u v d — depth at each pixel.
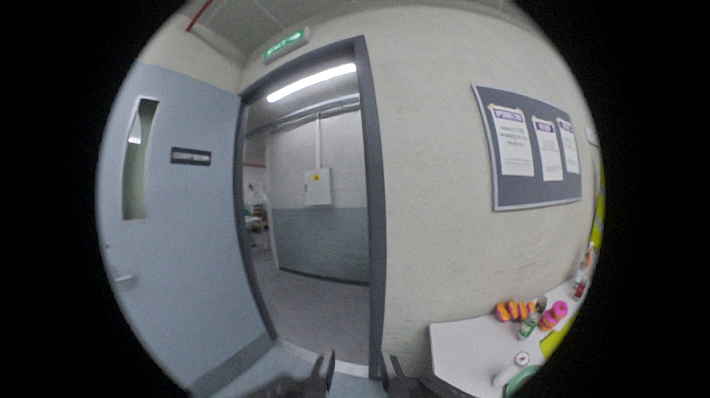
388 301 0.518
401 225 0.496
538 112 0.240
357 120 1.833
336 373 0.616
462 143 0.413
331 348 0.875
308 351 0.820
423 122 0.453
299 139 2.121
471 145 0.402
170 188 0.397
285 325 1.109
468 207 0.419
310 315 1.309
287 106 1.915
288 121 2.055
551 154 0.237
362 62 0.491
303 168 2.112
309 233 2.129
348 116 1.868
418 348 0.471
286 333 1.001
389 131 0.493
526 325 0.147
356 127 1.842
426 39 0.397
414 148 0.470
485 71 0.331
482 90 0.343
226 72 0.670
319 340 0.963
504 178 0.350
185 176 0.480
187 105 0.411
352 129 1.860
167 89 0.252
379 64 0.482
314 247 2.116
